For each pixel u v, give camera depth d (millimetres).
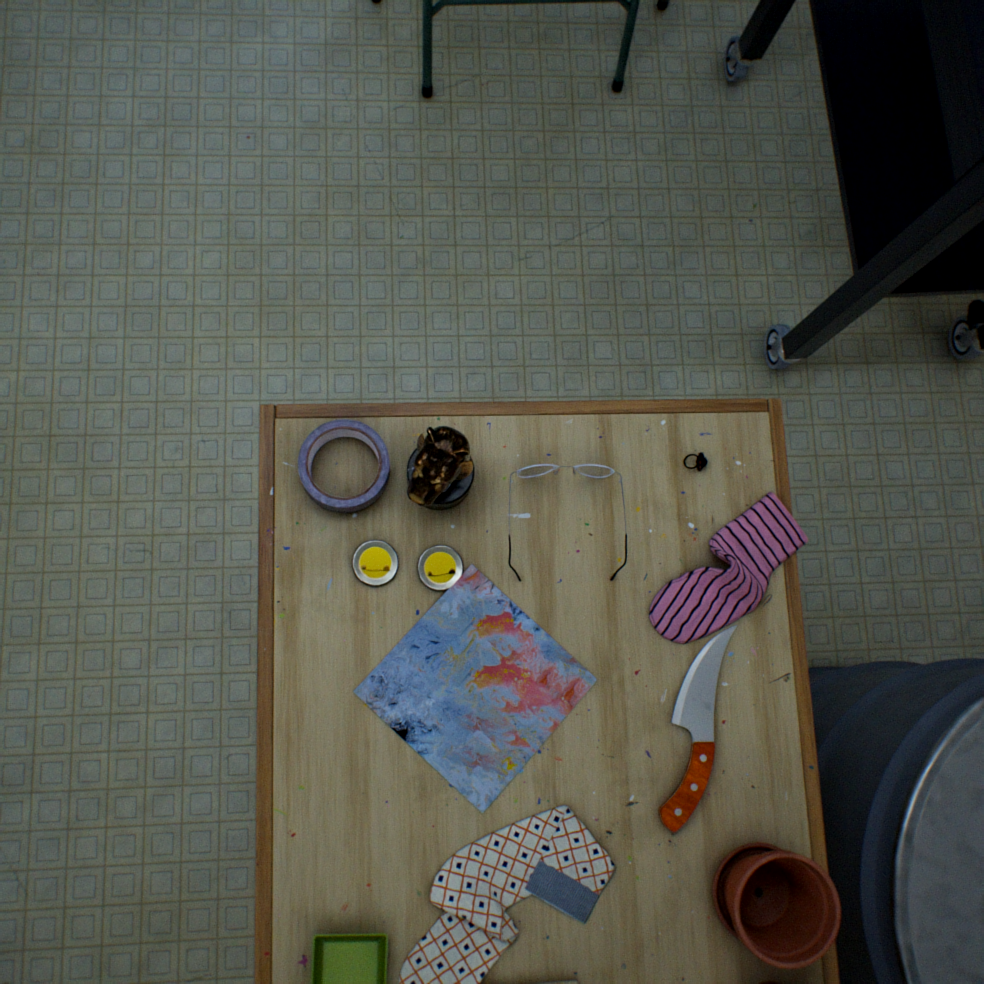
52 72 2277
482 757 1223
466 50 2382
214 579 2081
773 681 1275
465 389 2212
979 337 2199
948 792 1283
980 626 2206
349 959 1160
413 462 1158
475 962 1174
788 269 2340
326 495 1230
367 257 2254
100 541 2076
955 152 1484
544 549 1283
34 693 2004
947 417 2300
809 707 1271
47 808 1963
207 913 1950
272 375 2179
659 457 1321
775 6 2113
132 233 2217
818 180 2394
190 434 2137
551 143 2352
